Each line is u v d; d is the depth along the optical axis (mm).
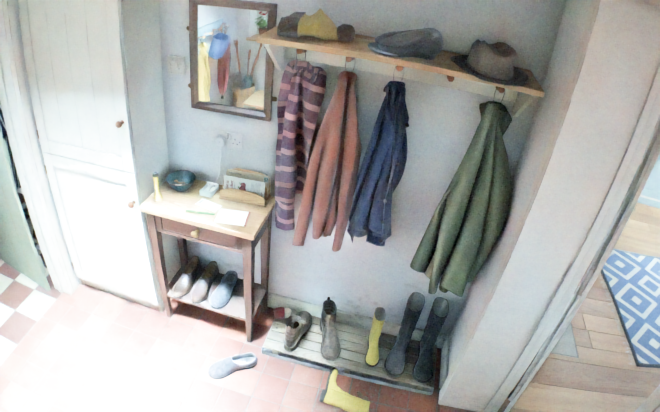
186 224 2051
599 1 1079
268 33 1581
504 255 1693
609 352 2526
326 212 1887
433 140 1872
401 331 2305
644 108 1182
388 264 2286
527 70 1591
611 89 1197
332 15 1691
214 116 2065
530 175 1602
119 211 2127
